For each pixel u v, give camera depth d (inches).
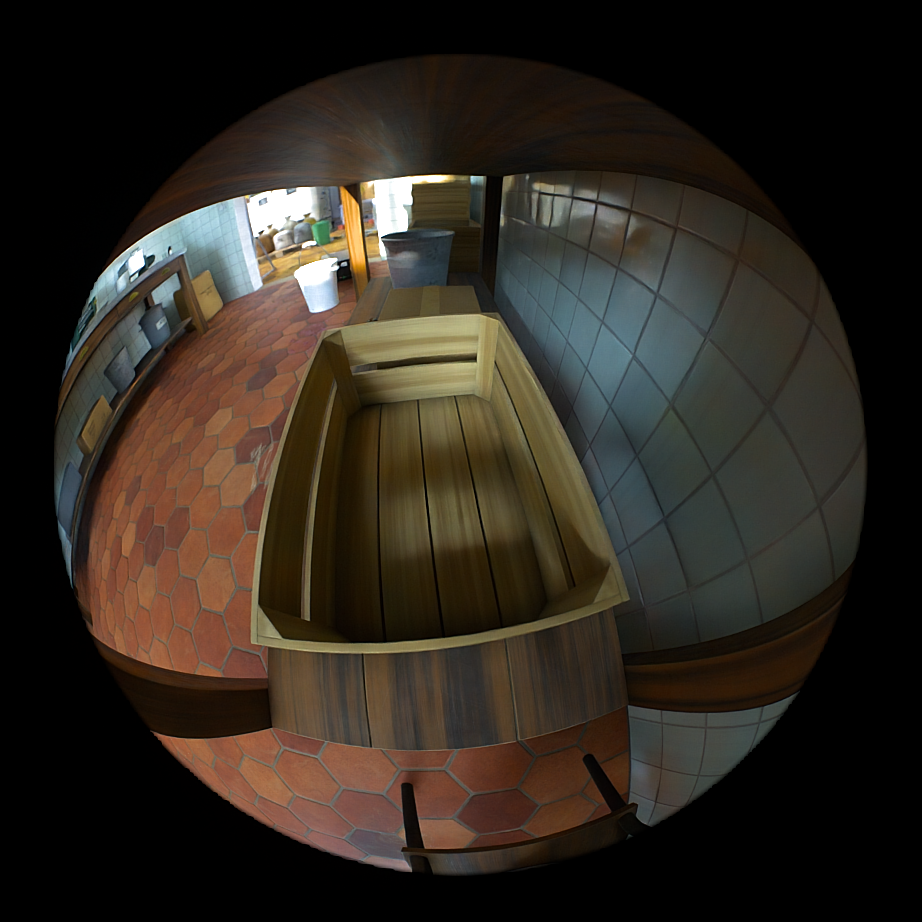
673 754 7.18
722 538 9.94
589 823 3.82
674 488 14.11
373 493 18.30
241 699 7.76
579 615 7.28
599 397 22.46
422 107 3.55
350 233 35.91
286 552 9.86
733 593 8.45
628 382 18.01
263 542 8.31
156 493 25.49
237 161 2.96
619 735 13.37
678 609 12.61
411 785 11.35
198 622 17.16
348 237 36.47
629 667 11.43
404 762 12.99
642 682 9.89
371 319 28.10
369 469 19.42
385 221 70.08
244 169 4.26
